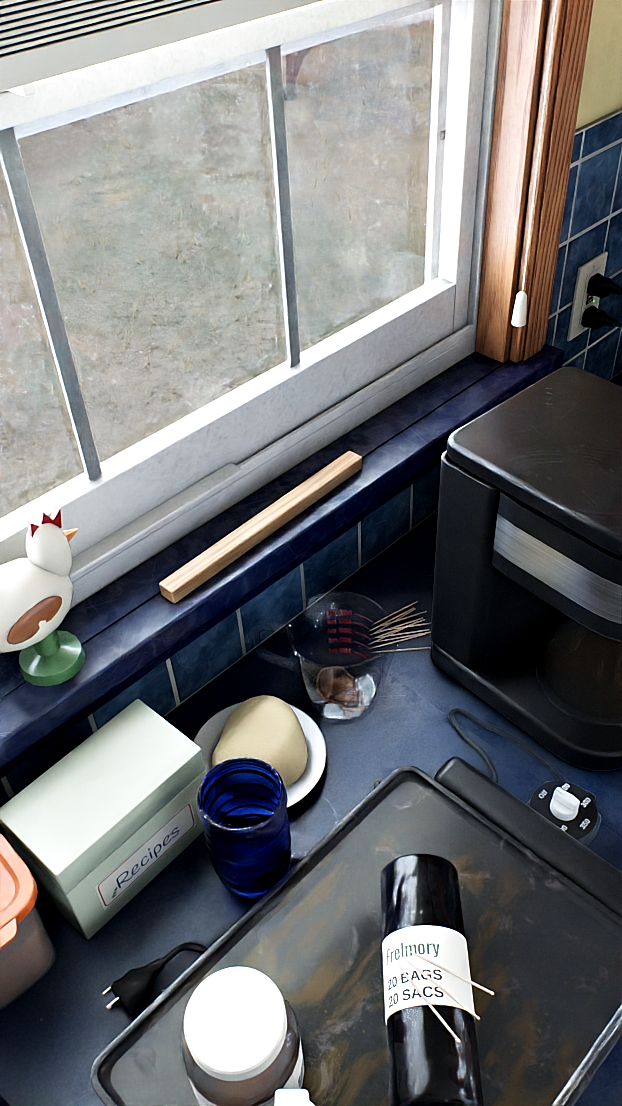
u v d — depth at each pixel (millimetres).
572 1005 736
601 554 778
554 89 1021
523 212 1119
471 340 1264
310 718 1016
